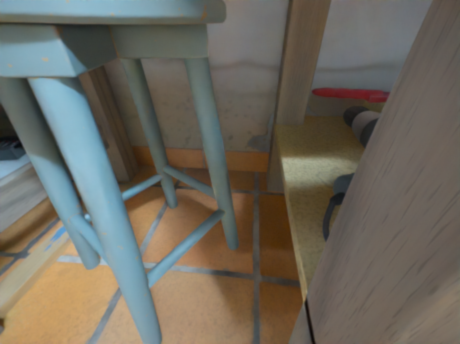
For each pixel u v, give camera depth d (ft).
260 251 1.538
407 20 1.529
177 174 1.487
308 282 0.654
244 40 1.698
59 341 1.154
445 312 0.220
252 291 1.316
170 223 1.771
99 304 1.286
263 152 2.239
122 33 0.716
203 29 0.733
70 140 0.558
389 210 0.285
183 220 1.794
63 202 1.109
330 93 1.582
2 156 1.831
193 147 2.329
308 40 1.342
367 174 0.339
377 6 1.504
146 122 1.308
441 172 0.215
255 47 1.715
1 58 0.461
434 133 0.226
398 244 0.267
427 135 0.234
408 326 0.254
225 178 1.153
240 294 1.303
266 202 1.954
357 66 1.710
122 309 1.258
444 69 0.221
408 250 0.251
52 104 0.515
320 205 0.922
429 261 0.224
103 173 0.633
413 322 0.247
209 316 1.213
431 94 0.233
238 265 1.451
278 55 1.727
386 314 0.286
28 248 1.628
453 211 0.202
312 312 0.574
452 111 0.209
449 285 0.205
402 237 0.261
